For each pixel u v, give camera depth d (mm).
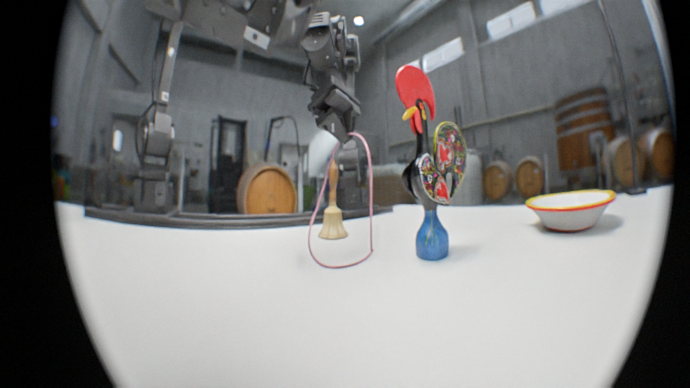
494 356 96
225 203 4048
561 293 122
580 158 2917
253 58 13261
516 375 74
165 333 88
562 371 56
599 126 2537
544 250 224
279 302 187
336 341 139
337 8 9829
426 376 98
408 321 162
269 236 444
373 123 12970
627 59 2620
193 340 97
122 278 111
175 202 4895
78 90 2341
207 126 6365
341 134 365
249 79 11310
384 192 5031
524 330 106
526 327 108
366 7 9844
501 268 221
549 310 112
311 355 121
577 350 61
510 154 6235
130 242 195
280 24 122
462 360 103
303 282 242
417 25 10765
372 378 102
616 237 145
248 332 131
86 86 2645
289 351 121
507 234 348
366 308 189
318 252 365
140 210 292
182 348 85
